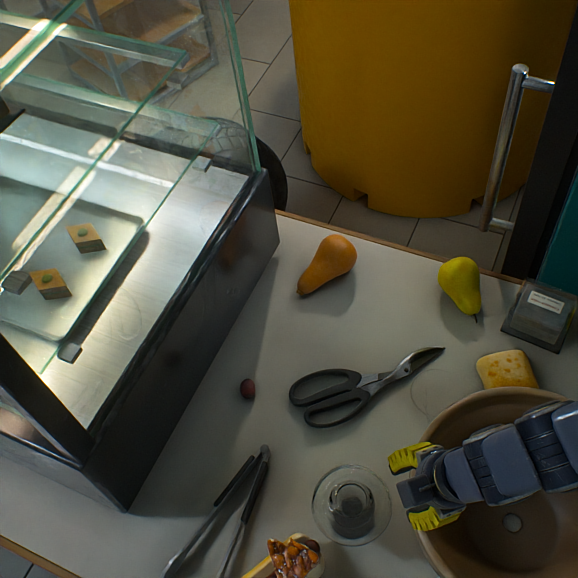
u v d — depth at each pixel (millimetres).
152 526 922
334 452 960
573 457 434
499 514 882
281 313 1104
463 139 2067
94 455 787
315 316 1095
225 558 865
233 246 983
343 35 1891
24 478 978
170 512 931
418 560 867
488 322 1060
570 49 805
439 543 802
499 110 2001
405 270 1132
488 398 857
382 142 2131
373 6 1756
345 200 2459
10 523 942
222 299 1003
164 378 900
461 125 2019
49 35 538
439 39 1775
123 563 897
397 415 984
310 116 2337
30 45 538
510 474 471
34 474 981
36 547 920
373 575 861
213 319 994
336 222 2402
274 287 1135
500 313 1068
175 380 934
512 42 1805
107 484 839
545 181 982
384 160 2191
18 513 949
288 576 823
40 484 971
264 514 918
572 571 810
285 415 999
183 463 970
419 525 641
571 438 436
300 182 2532
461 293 1047
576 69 822
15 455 909
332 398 988
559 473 441
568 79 837
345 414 992
